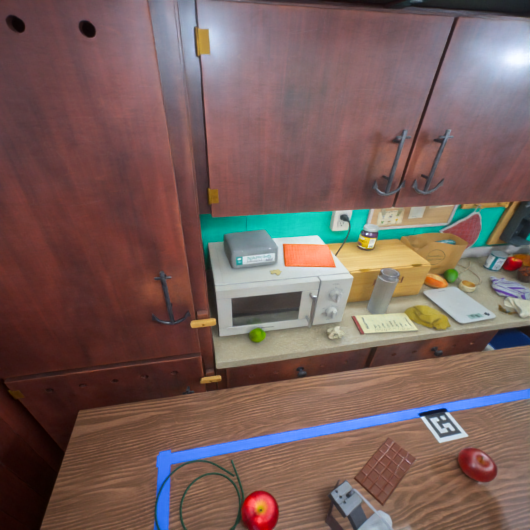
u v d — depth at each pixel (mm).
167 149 575
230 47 617
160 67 512
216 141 723
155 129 550
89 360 886
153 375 986
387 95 734
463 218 1434
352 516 558
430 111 779
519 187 991
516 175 959
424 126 800
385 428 874
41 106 498
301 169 808
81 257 678
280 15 602
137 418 880
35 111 500
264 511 654
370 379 1016
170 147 582
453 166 893
